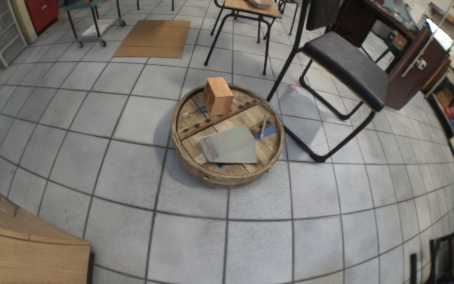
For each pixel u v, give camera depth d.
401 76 1.050
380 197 0.808
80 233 0.538
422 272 0.441
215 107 0.776
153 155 0.813
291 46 1.607
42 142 0.721
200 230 0.654
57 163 0.684
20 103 0.821
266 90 1.169
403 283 0.439
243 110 0.875
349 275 0.544
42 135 0.743
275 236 0.668
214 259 0.591
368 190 0.832
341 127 1.088
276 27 1.826
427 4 1.619
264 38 1.572
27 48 1.196
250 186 0.793
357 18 1.745
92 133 0.818
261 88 1.173
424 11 1.766
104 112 0.902
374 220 0.720
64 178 0.654
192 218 0.679
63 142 0.754
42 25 1.303
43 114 0.817
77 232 0.536
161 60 1.209
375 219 0.724
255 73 1.256
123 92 1.001
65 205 0.586
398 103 1.310
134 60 1.181
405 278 0.458
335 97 1.264
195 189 0.753
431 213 0.724
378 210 0.757
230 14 0.913
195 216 0.686
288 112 1.086
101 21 1.336
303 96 1.197
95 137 0.809
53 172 0.653
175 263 0.560
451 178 0.966
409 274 0.467
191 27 1.543
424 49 0.760
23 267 0.154
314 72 1.408
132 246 0.567
